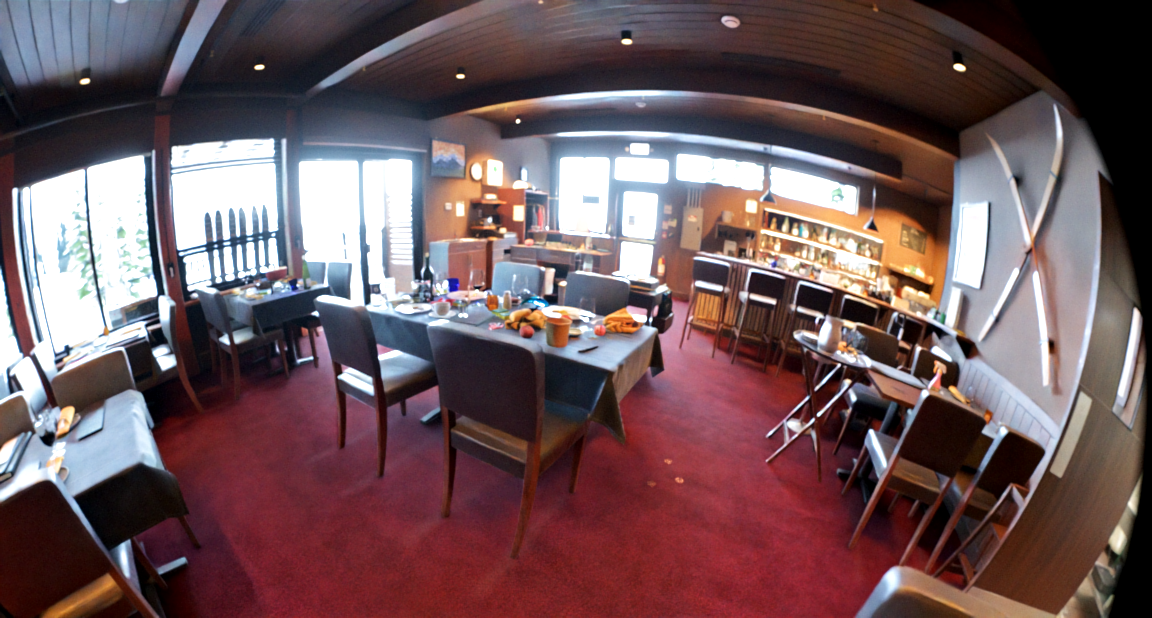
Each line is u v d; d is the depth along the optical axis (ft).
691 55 7.077
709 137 12.898
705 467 6.674
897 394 4.161
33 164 3.460
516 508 5.863
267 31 5.439
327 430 7.810
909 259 11.512
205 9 2.923
